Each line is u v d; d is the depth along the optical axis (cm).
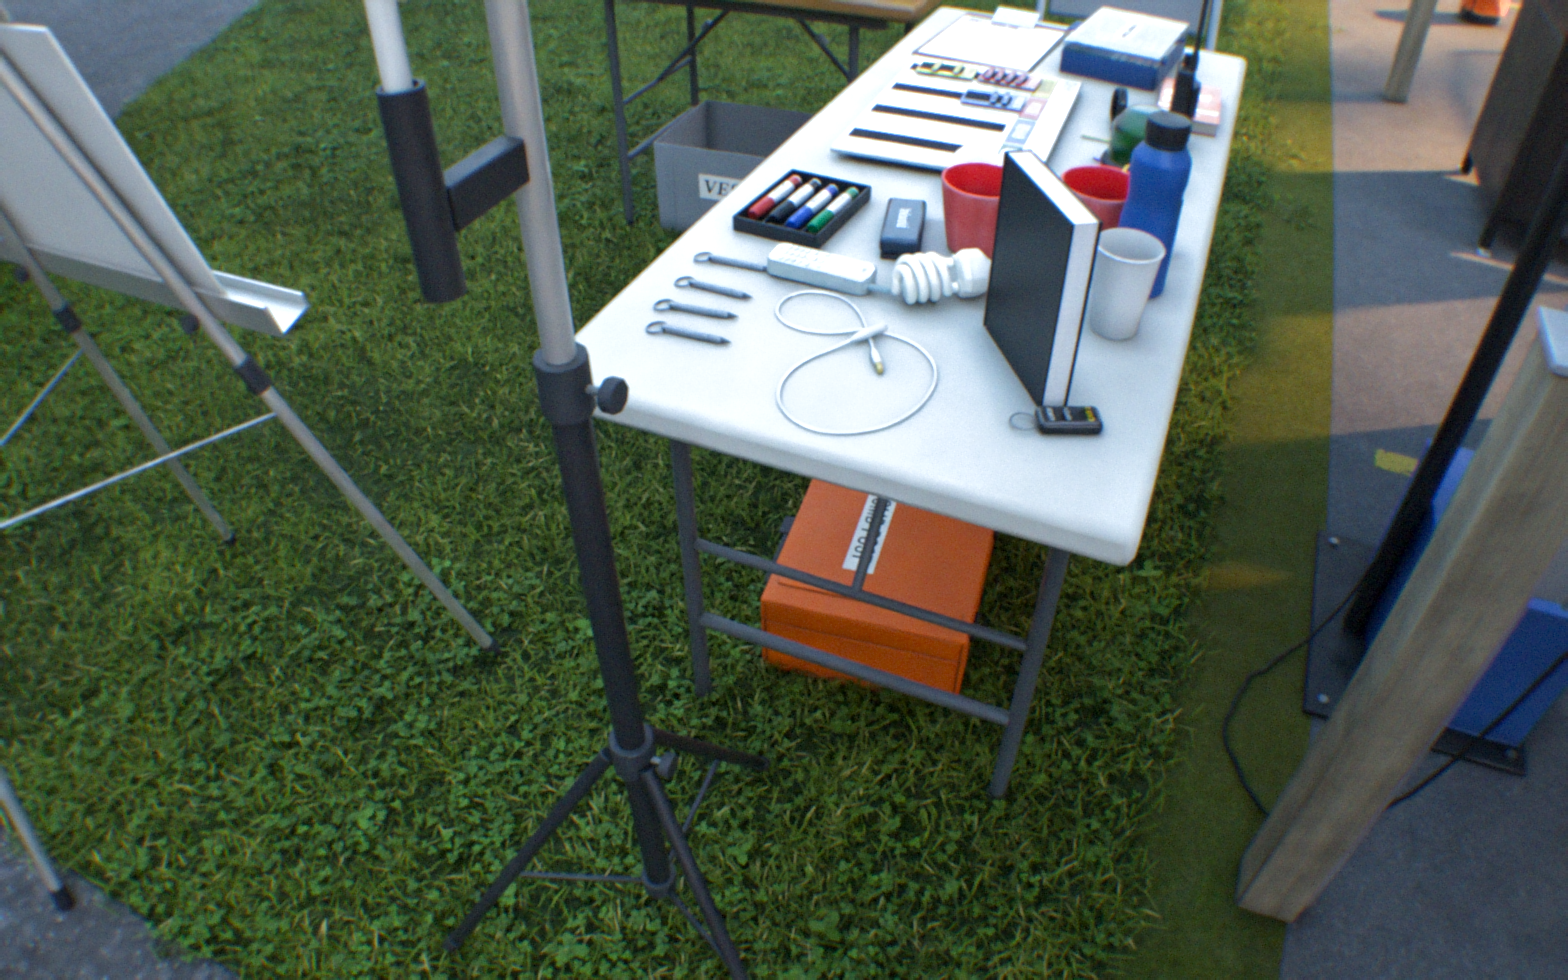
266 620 184.0
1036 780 159.1
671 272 129.5
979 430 105.7
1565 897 139.0
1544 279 279.2
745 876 147.7
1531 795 152.7
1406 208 310.9
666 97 369.2
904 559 172.0
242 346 252.2
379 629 182.7
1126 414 107.6
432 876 147.0
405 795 157.3
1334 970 133.6
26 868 144.6
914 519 179.1
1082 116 168.7
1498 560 91.0
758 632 155.3
